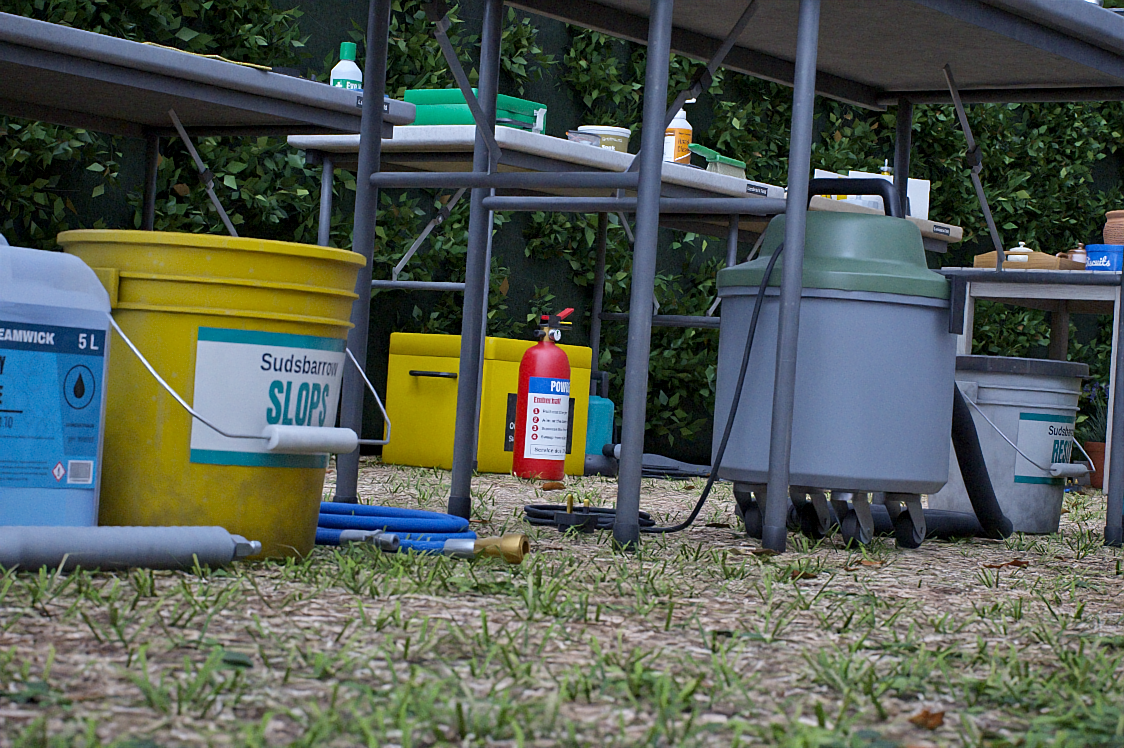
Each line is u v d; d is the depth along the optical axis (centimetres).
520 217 706.1
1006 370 405.9
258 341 211.9
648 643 164.8
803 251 291.8
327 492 389.4
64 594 173.8
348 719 115.4
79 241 214.2
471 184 286.1
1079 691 148.6
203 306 210.4
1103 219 1028.3
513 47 683.5
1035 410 407.8
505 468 561.4
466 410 317.2
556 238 720.5
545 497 427.2
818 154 815.8
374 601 186.1
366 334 295.2
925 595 234.0
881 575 262.7
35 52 426.8
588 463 595.9
